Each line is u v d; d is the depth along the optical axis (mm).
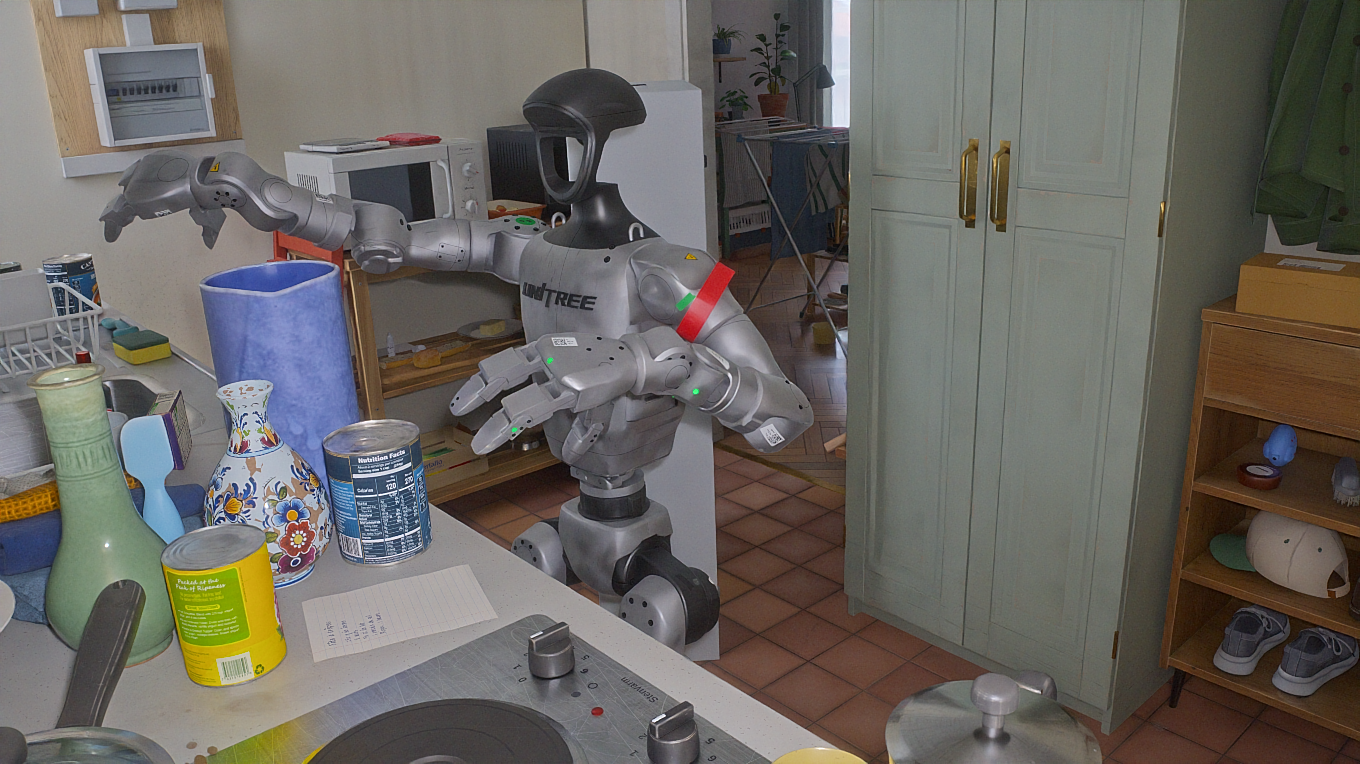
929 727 453
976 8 1872
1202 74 1701
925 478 2231
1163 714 2100
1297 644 1980
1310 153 1765
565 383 923
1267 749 1977
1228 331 1825
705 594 1304
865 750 2044
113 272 2717
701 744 686
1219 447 2007
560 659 763
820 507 3118
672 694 747
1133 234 1752
